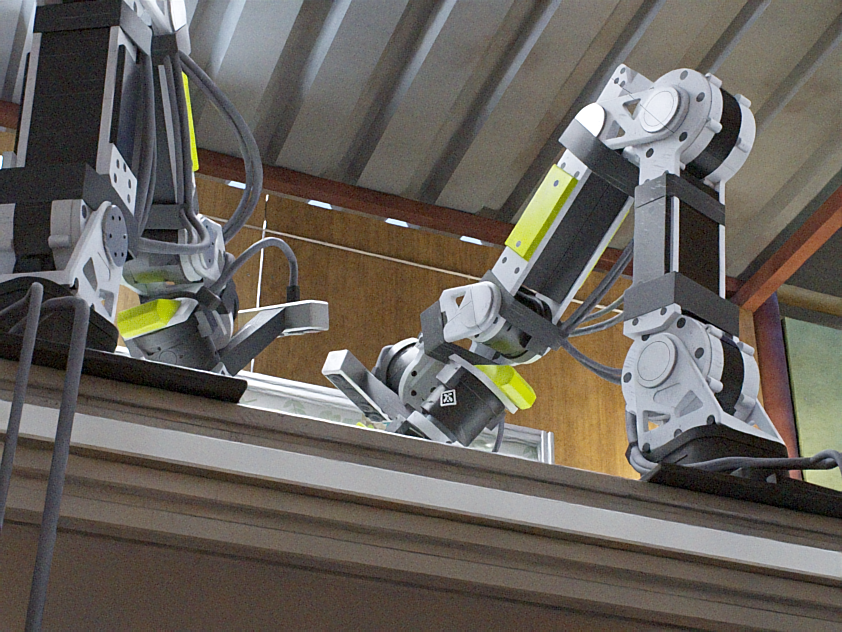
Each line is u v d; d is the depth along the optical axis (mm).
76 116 986
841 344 3557
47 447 765
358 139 3176
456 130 3154
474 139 3128
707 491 917
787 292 4015
